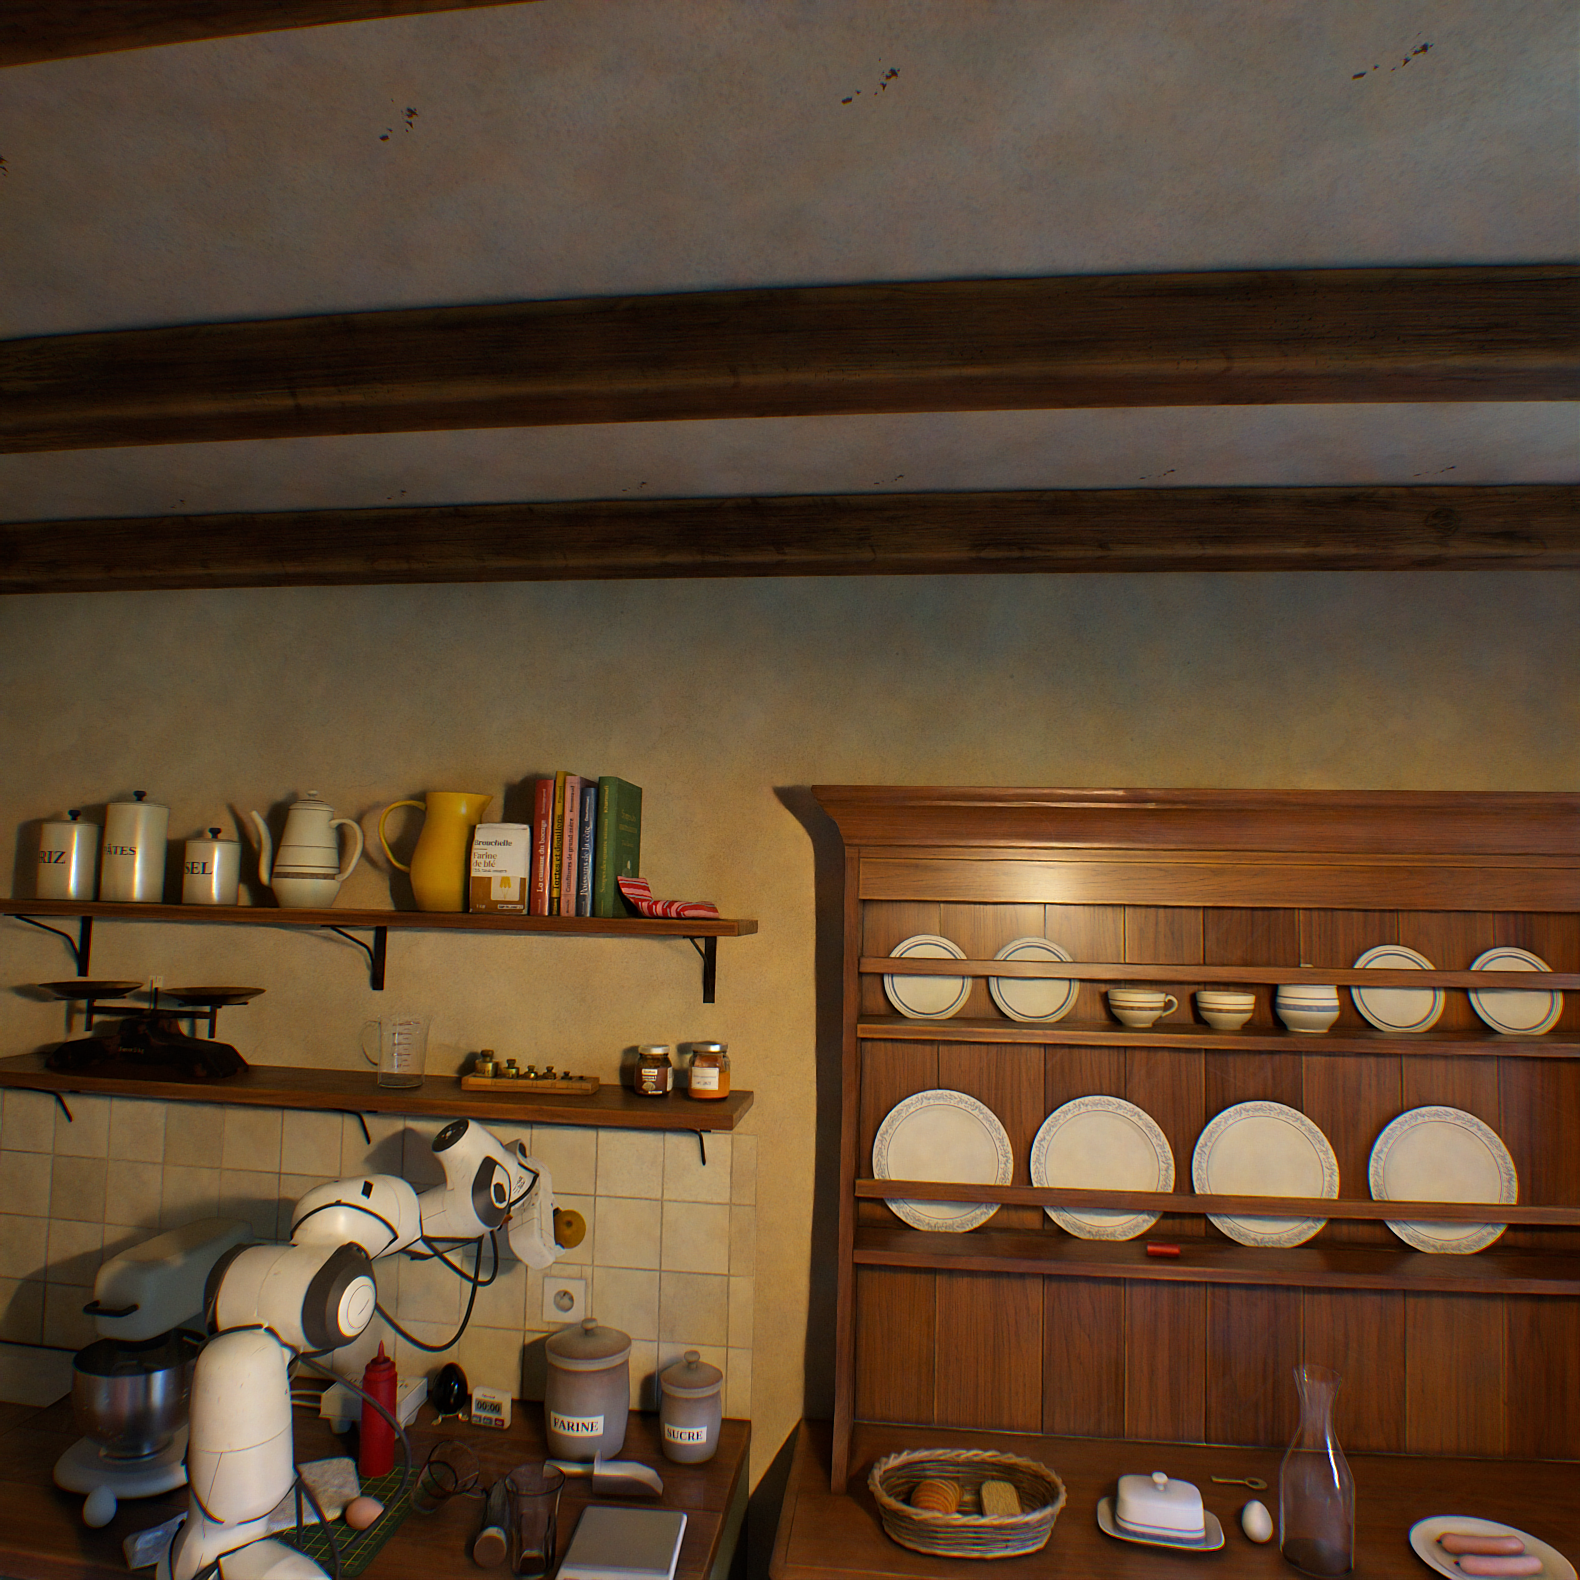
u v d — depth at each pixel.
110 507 1.787
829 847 2.018
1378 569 1.640
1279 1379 1.805
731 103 0.850
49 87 0.830
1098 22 0.757
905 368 1.082
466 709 2.138
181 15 0.634
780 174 0.936
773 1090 1.984
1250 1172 1.833
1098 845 1.755
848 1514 1.584
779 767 2.047
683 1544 1.529
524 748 2.114
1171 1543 1.499
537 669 2.128
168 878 2.182
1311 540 1.577
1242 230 0.992
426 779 2.133
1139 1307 1.847
